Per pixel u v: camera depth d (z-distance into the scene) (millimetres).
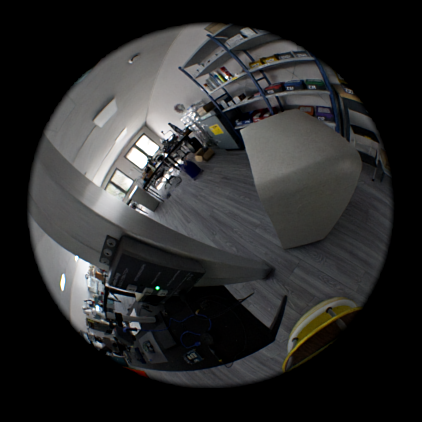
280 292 649
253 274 509
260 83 846
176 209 2397
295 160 244
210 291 347
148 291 130
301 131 266
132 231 137
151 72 972
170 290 161
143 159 5452
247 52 382
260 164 323
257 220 1161
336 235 541
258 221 1148
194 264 194
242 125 1461
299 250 738
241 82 983
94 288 2809
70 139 560
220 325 242
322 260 550
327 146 180
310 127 243
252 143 405
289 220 375
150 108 2854
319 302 365
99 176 3342
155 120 3664
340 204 242
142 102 2109
